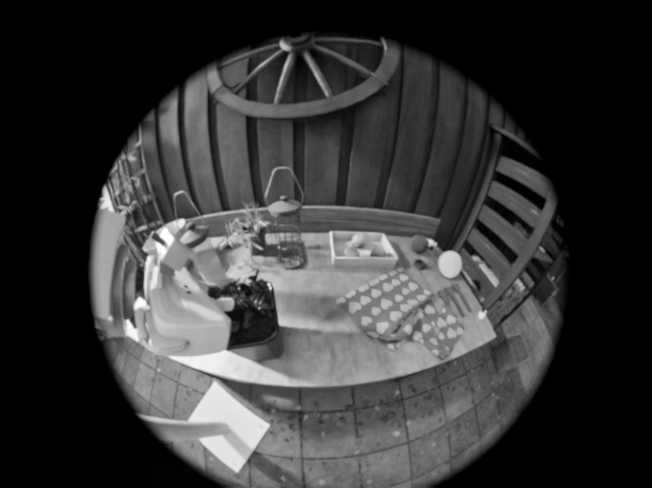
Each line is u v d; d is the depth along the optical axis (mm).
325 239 639
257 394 791
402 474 337
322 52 147
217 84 161
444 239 752
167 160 329
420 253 594
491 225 487
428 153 453
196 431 294
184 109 206
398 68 196
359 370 289
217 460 314
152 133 192
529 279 626
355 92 263
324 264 527
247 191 534
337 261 499
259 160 469
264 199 571
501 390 587
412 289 460
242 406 694
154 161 298
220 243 531
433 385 838
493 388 644
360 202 610
